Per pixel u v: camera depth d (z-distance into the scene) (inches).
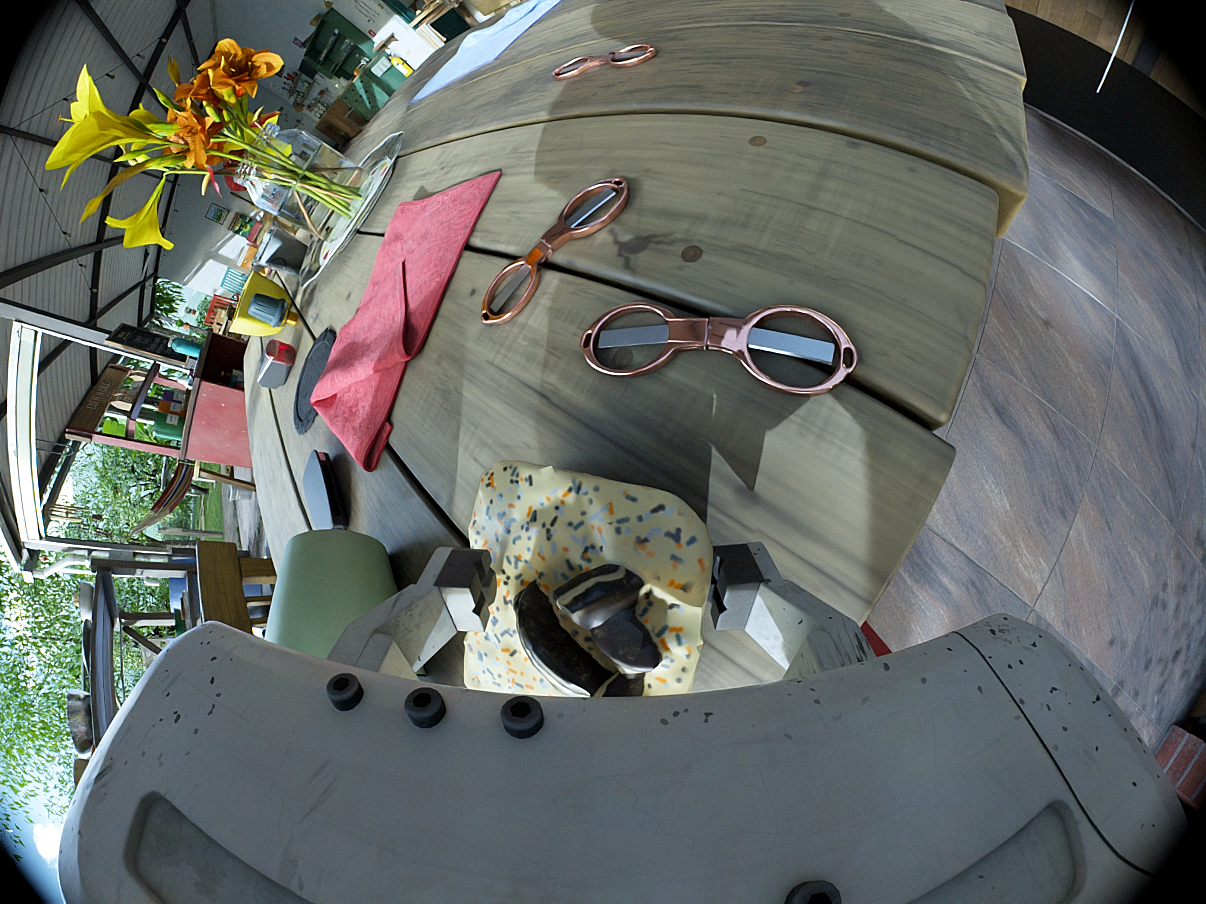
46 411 43.38
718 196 5.14
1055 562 15.47
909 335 3.55
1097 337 13.56
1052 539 16.02
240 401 57.27
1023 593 16.92
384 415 8.35
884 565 3.39
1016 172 2.34
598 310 5.89
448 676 6.29
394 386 8.45
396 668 2.40
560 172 7.13
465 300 7.74
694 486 4.71
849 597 3.53
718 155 5.25
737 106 5.12
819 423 4.05
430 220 9.37
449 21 104.17
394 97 22.46
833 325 3.90
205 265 203.04
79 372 69.14
